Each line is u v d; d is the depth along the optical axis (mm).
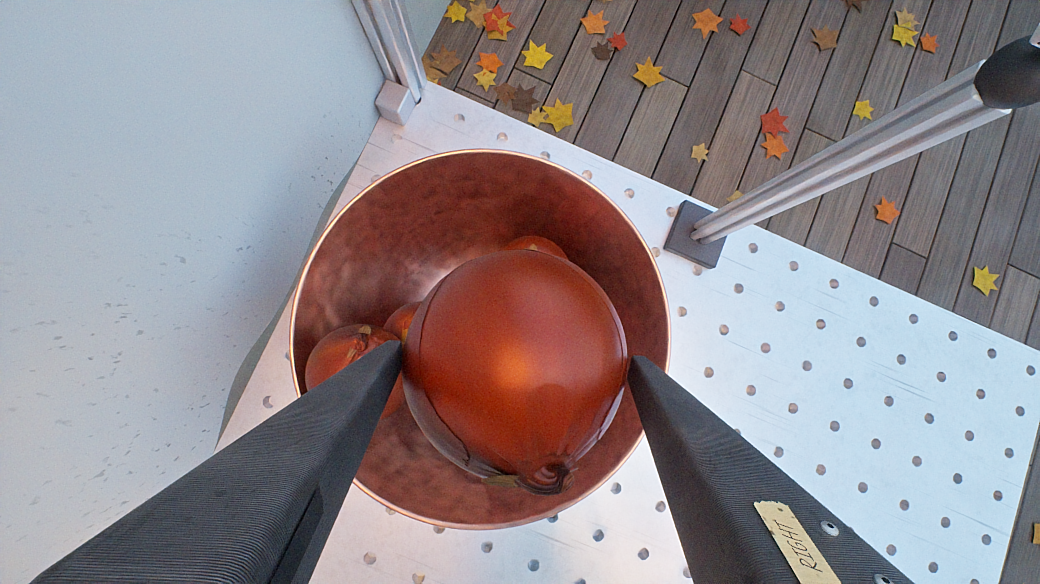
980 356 445
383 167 412
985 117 174
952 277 1335
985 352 446
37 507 230
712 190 1297
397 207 329
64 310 207
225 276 303
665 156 1295
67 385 229
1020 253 1363
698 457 79
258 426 78
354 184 408
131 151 206
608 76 1305
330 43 304
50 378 218
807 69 1363
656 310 319
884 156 218
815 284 437
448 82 1261
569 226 357
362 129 395
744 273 432
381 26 318
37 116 165
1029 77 152
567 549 392
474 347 97
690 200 435
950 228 1350
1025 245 1367
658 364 313
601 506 399
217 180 265
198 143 242
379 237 336
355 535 379
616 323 115
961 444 434
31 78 160
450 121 422
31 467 222
